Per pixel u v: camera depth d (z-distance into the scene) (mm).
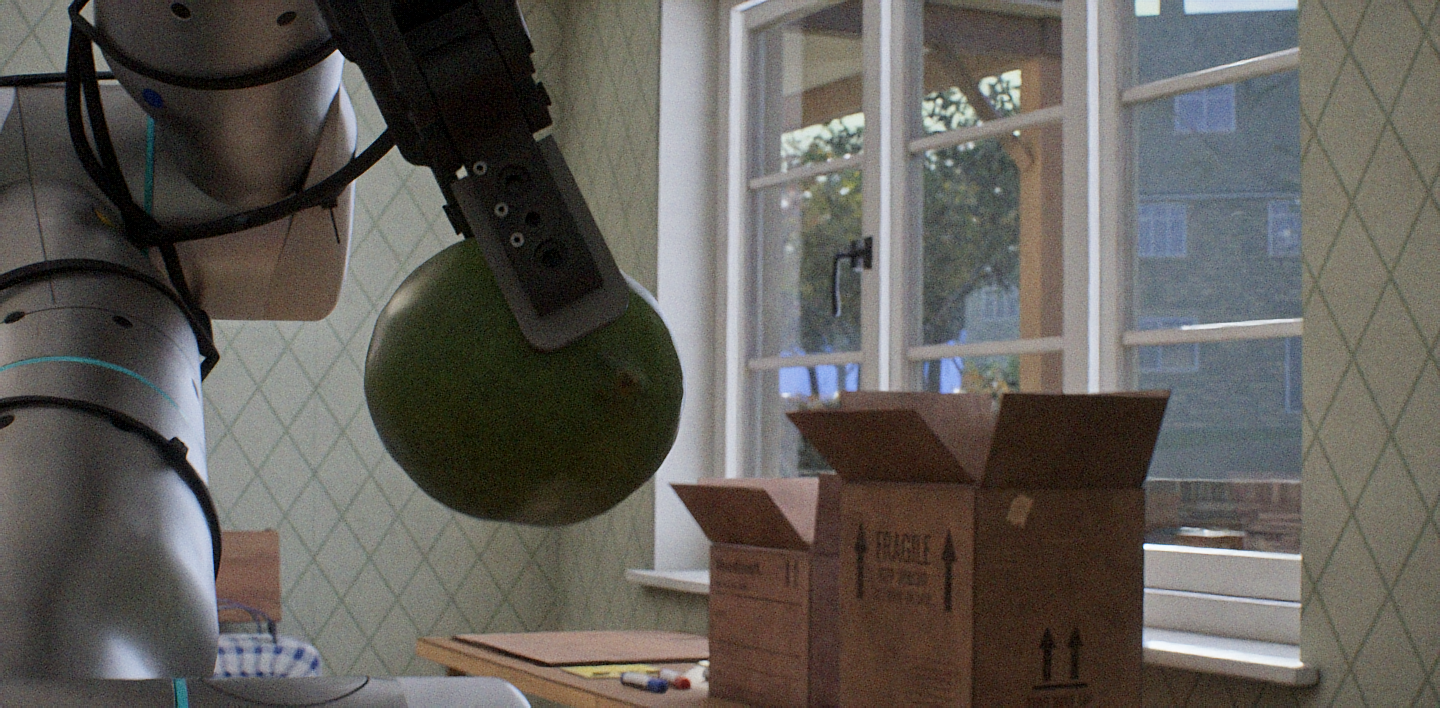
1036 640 2388
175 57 753
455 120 374
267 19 739
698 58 4384
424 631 4632
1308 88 2525
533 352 395
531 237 384
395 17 406
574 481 404
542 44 4811
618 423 403
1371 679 2393
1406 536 2350
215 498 4424
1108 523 2439
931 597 2438
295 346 4518
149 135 831
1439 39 2320
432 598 4643
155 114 786
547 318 389
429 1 407
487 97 373
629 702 2905
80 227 777
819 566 2749
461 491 409
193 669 633
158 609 615
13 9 4254
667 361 414
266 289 857
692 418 4349
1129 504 2454
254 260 846
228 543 4342
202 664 639
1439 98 2319
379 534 4592
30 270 736
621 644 3630
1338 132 2474
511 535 4736
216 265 843
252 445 4466
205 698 545
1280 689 2539
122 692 542
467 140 381
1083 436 2392
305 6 744
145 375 708
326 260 856
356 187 4594
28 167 810
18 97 825
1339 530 2454
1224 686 2638
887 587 2536
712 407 4372
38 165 811
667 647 3590
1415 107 2355
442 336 400
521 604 4741
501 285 389
